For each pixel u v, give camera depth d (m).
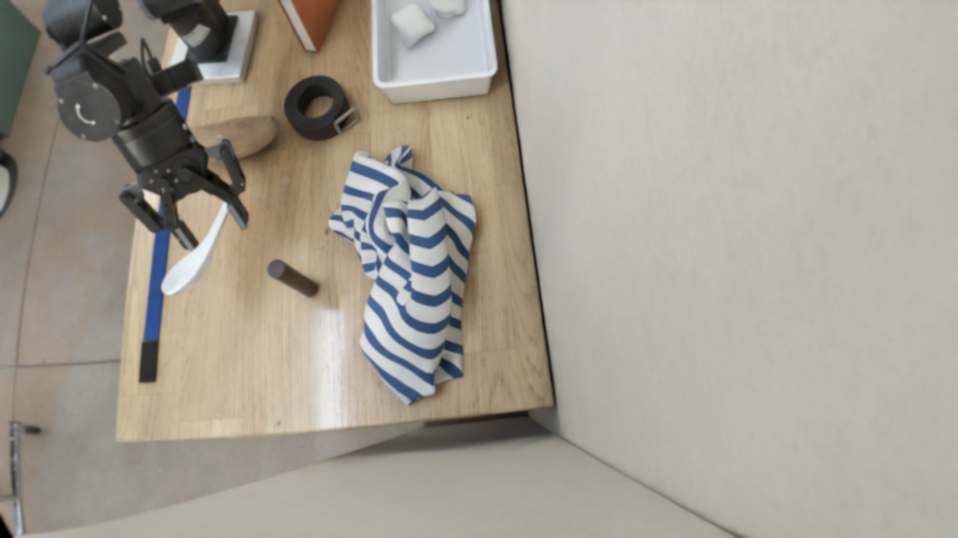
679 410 0.190
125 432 0.587
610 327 0.291
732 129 0.130
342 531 0.211
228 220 0.681
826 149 0.093
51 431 1.324
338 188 0.694
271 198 0.691
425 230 0.566
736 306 0.138
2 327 1.431
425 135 0.720
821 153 0.095
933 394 0.070
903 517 0.076
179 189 0.525
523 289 0.642
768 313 0.121
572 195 0.366
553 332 0.565
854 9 0.080
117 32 0.447
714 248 0.148
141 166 0.477
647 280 0.215
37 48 1.823
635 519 0.180
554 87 0.393
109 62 0.409
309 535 0.206
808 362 0.105
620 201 0.244
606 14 0.232
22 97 1.740
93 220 1.553
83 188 1.594
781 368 0.117
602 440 0.346
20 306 1.455
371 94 0.745
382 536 0.197
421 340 0.555
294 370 0.613
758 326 0.127
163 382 0.608
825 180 0.095
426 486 0.322
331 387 0.606
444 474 0.371
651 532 0.160
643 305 0.224
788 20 0.100
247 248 0.667
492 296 0.640
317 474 0.443
